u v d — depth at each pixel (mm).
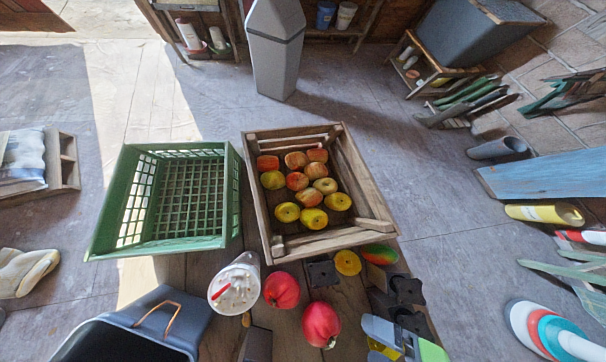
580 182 931
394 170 1384
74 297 885
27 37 1656
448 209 1281
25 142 990
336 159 420
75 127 1294
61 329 831
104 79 1516
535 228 1279
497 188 1280
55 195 1082
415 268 1088
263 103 1564
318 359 316
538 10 1142
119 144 1267
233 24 1762
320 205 439
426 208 1269
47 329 827
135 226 336
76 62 1572
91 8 1938
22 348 793
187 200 418
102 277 929
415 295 284
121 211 307
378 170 1371
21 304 856
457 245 1174
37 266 847
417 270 1084
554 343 864
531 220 1205
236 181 397
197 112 1454
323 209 427
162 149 366
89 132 1287
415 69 1825
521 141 1292
